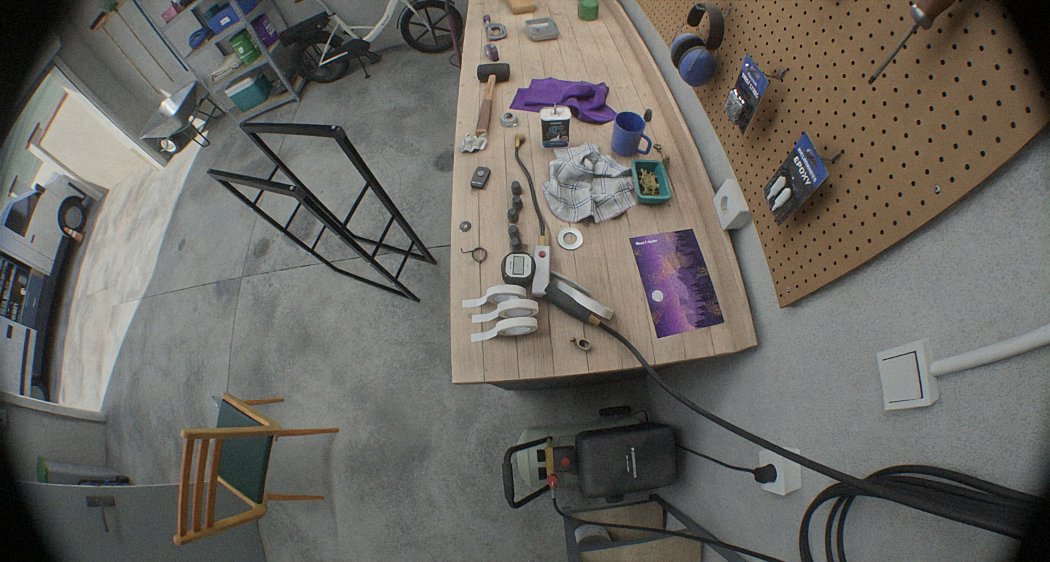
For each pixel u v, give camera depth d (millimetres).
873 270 318
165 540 660
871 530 258
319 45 2314
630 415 1376
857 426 339
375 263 1229
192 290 1824
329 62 2197
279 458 1437
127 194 2466
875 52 207
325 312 1702
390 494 1383
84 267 2175
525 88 928
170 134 2091
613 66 973
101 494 441
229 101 2501
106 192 2670
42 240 1525
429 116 2139
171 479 1344
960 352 174
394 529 1323
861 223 314
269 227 1933
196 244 1966
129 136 1805
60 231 1932
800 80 361
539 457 1074
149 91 1809
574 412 1485
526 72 975
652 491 1342
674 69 823
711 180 767
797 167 383
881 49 196
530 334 699
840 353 391
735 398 732
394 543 1298
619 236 762
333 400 1542
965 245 165
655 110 895
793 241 470
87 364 1663
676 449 1138
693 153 754
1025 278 86
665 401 1264
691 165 776
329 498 1371
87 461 1080
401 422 1500
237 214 2011
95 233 2367
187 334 1707
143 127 1991
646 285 720
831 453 388
